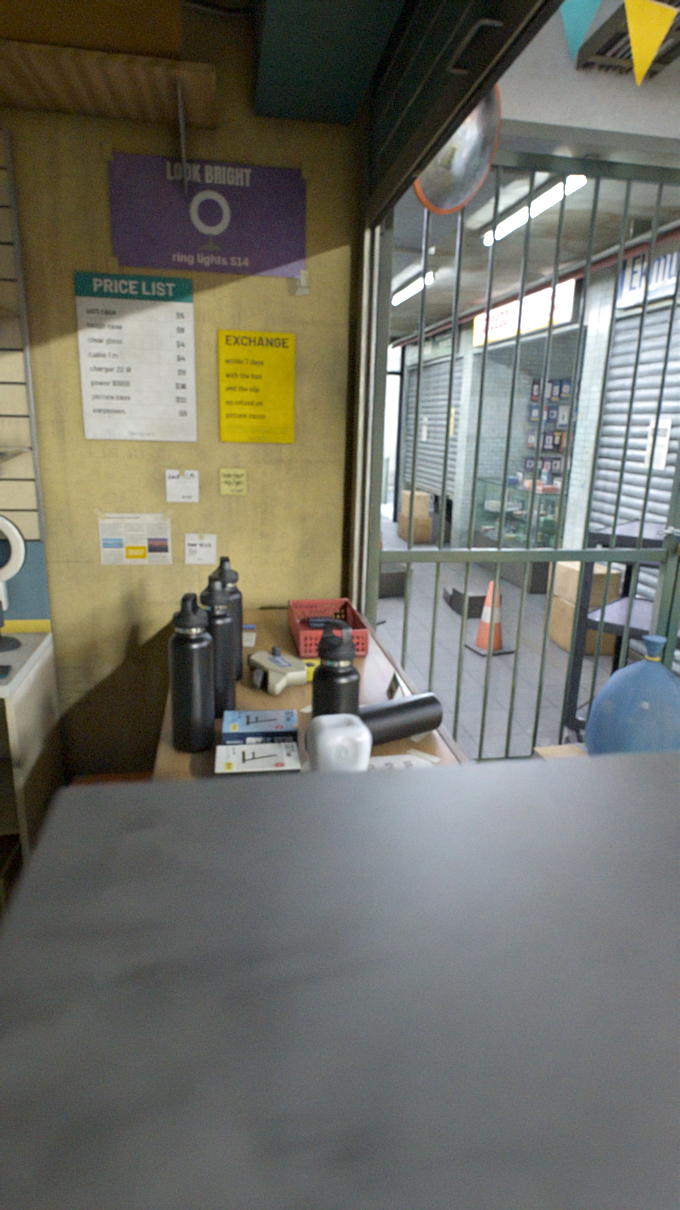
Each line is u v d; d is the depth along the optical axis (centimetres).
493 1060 11.3
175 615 113.4
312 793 19.3
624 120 192.5
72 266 178.7
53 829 17.2
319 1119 10.3
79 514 195.4
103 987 12.5
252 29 171.7
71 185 173.9
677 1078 11.1
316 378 196.7
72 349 183.9
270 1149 9.9
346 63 148.9
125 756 217.3
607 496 486.9
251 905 14.8
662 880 16.0
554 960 13.5
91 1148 9.8
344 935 14.0
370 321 189.6
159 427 192.5
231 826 17.6
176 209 178.9
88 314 181.9
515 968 13.3
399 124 151.1
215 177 178.5
